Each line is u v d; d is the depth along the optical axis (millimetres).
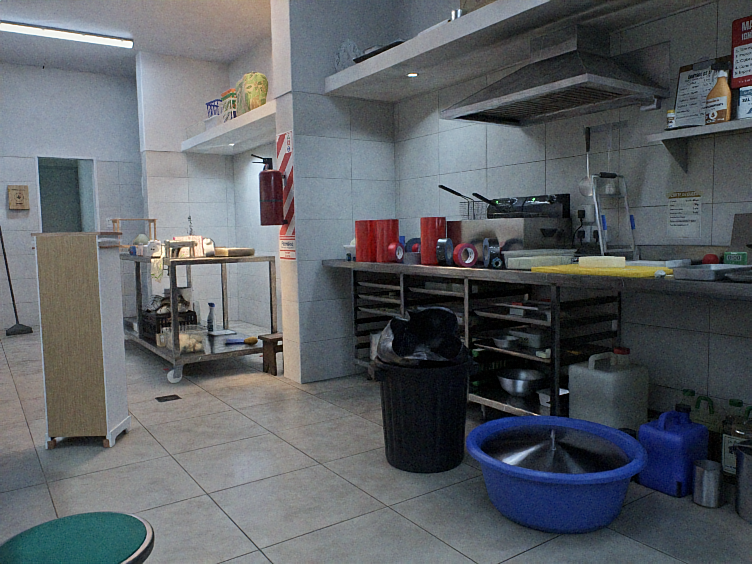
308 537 2033
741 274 2016
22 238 6968
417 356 2397
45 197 8328
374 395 3784
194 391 3964
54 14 5352
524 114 3230
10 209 6877
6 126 6809
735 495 2156
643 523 2085
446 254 3133
